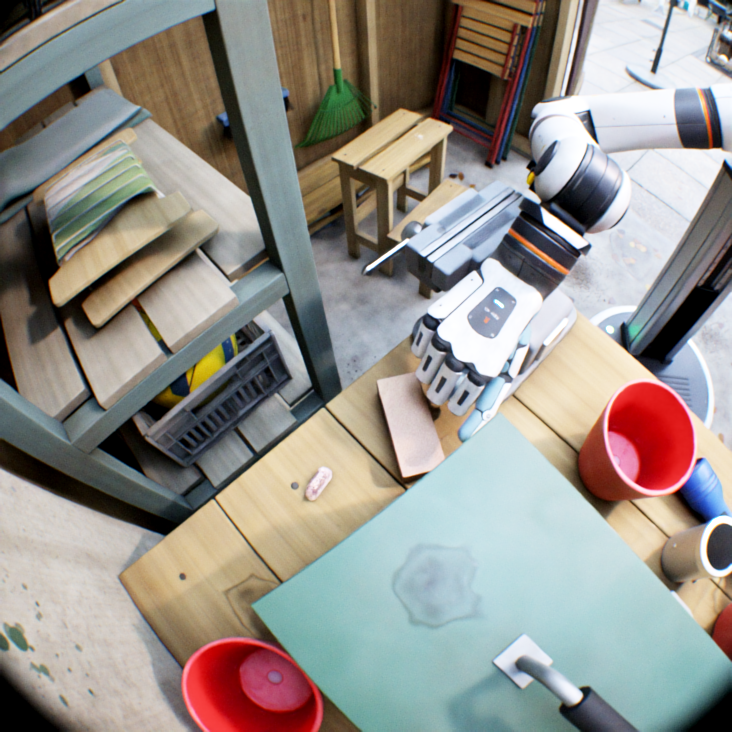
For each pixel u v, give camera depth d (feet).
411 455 1.313
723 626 0.909
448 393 1.236
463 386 1.173
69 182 1.636
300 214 1.588
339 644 0.668
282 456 1.415
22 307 1.673
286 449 1.427
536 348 1.340
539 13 4.376
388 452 1.413
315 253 5.643
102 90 2.843
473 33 5.137
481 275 1.177
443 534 0.768
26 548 0.814
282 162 1.354
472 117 6.490
